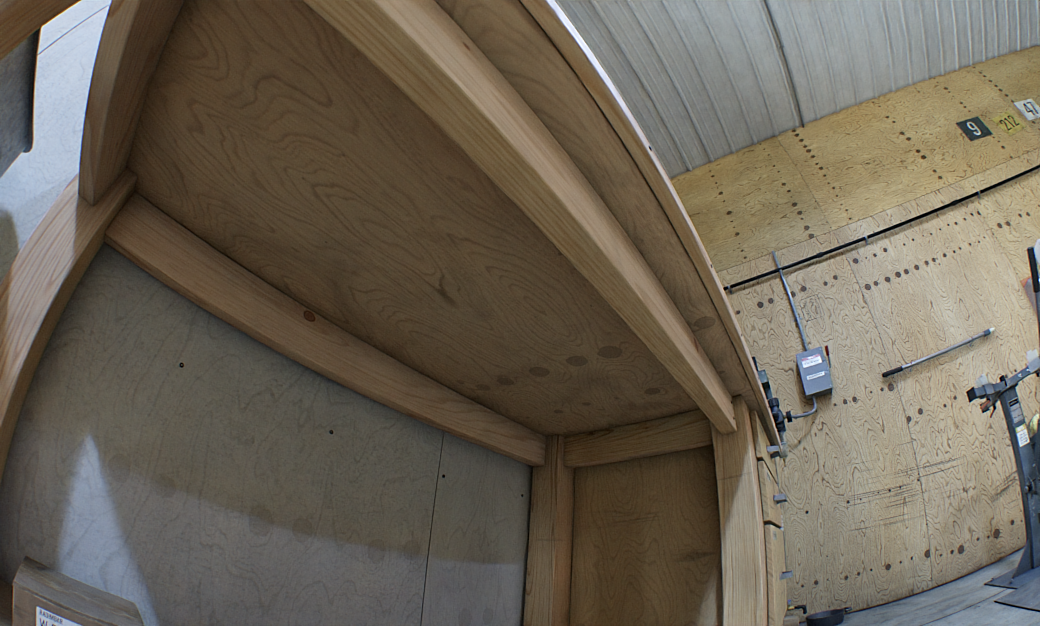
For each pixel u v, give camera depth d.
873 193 2.282
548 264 0.564
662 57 2.720
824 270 2.347
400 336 0.753
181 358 0.513
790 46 2.419
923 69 2.116
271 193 0.473
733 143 3.283
